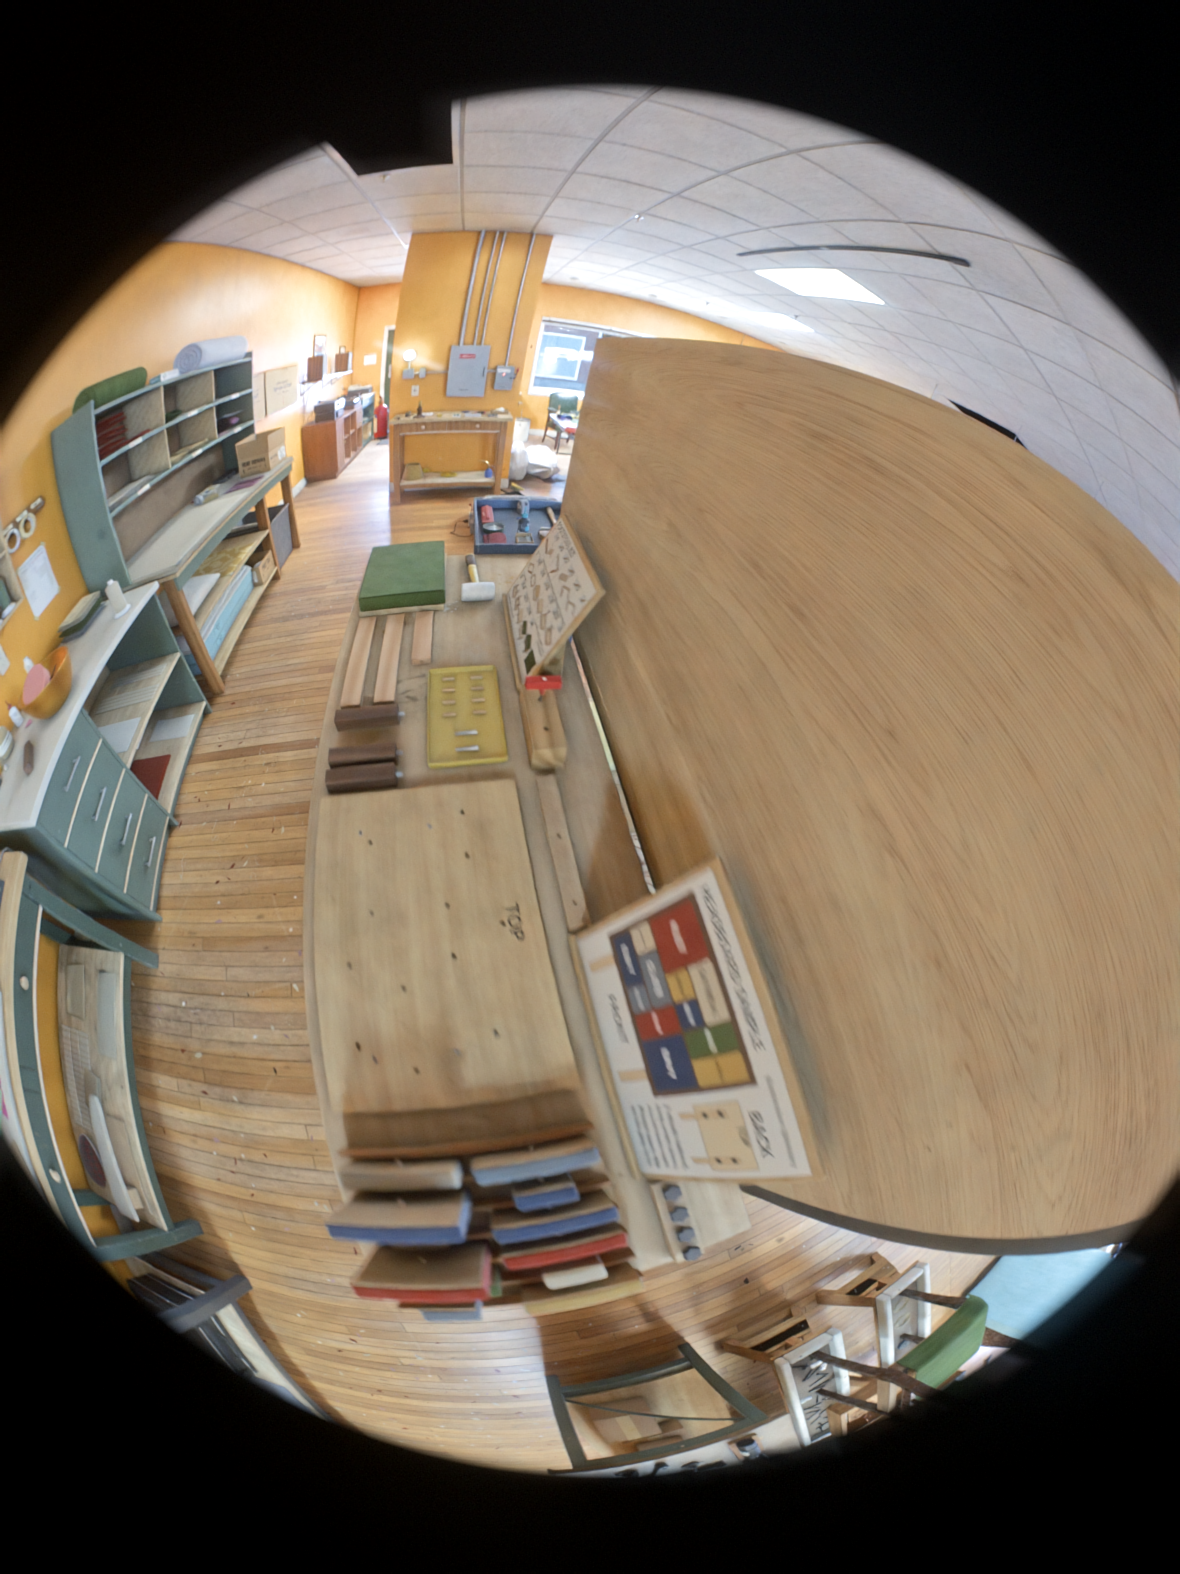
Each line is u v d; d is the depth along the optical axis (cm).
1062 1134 9.9
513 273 186.4
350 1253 61.7
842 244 69.4
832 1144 34.7
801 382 29.1
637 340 57.5
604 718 102.6
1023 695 19.1
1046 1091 13.3
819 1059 39.4
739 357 35.6
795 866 44.5
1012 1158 13.3
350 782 76.2
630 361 62.4
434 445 328.2
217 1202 51.6
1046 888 17.7
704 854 63.8
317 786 77.2
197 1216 41.2
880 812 33.0
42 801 47.5
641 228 125.8
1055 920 16.7
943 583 23.5
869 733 33.5
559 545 102.8
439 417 276.5
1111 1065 8.7
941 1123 21.9
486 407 309.1
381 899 66.1
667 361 50.5
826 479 31.4
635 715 84.4
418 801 78.3
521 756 92.2
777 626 43.2
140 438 64.7
